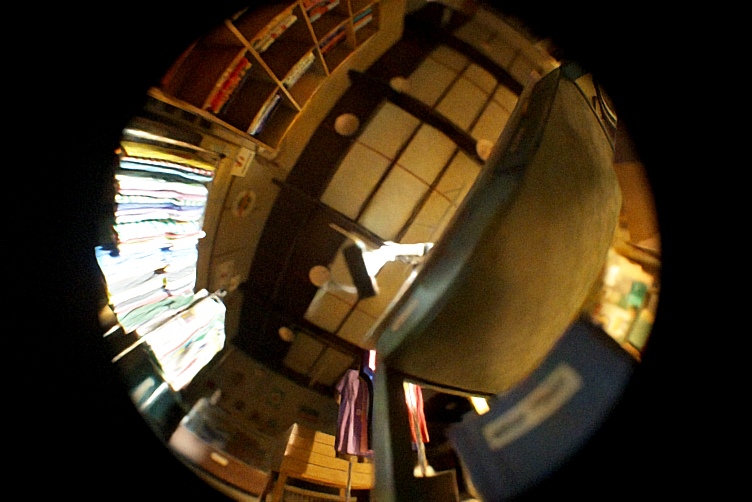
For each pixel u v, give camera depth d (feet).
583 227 1.035
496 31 6.270
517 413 0.523
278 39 1.216
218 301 3.563
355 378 3.673
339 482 1.562
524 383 0.612
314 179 13.016
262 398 14.486
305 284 15.411
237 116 1.697
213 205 6.942
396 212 13.495
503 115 10.593
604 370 0.249
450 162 12.031
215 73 0.748
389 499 0.332
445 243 1.593
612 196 0.890
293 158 11.896
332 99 10.314
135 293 0.870
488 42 7.303
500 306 1.246
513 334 1.348
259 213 12.084
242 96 1.585
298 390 18.750
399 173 12.647
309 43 1.344
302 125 9.904
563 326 1.383
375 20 1.540
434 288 1.370
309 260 14.780
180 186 1.281
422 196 13.245
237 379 14.364
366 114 11.399
